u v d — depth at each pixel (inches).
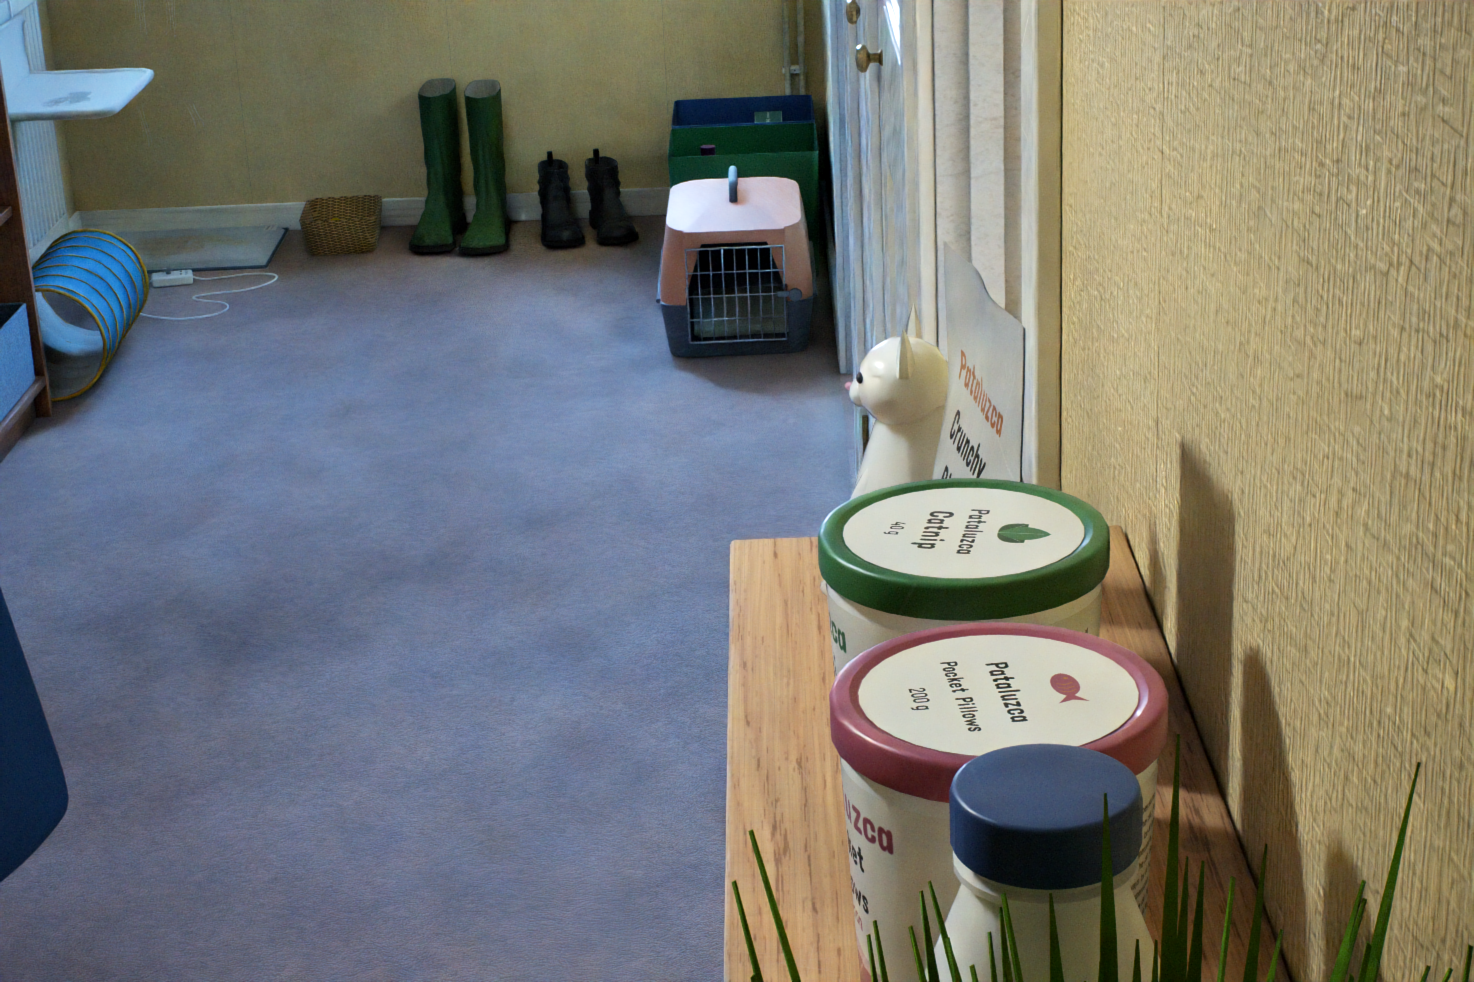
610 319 219.61
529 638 157.41
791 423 192.51
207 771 142.30
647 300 224.47
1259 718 29.38
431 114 242.65
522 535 173.52
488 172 242.95
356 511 179.13
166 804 138.80
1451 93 20.07
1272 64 27.13
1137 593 37.79
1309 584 26.27
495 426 194.78
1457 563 20.44
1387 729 23.07
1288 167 26.51
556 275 233.19
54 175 231.55
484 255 240.65
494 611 161.57
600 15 245.13
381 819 136.12
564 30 245.66
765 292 220.92
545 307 223.81
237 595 165.82
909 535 29.37
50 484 186.97
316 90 247.84
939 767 23.98
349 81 247.51
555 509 177.83
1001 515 29.83
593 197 246.33
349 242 242.40
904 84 91.02
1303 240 25.90
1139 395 38.16
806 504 176.66
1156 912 29.25
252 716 148.70
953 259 34.05
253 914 127.30
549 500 179.52
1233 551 30.66
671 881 128.59
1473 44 19.39
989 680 25.66
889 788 24.54
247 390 205.61
